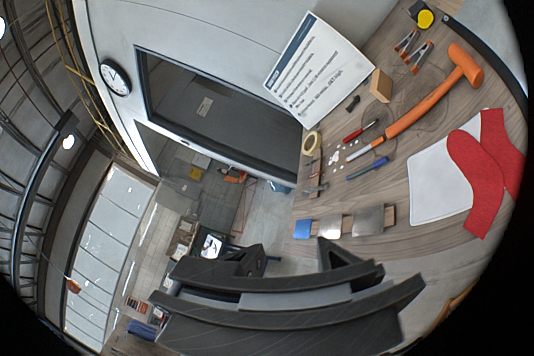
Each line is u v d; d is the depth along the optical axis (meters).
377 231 0.225
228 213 4.166
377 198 0.284
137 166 4.129
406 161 0.248
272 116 2.093
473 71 0.081
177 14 0.694
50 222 1.915
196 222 3.656
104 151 3.802
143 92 1.298
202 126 1.752
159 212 3.584
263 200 3.058
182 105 1.796
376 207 0.264
